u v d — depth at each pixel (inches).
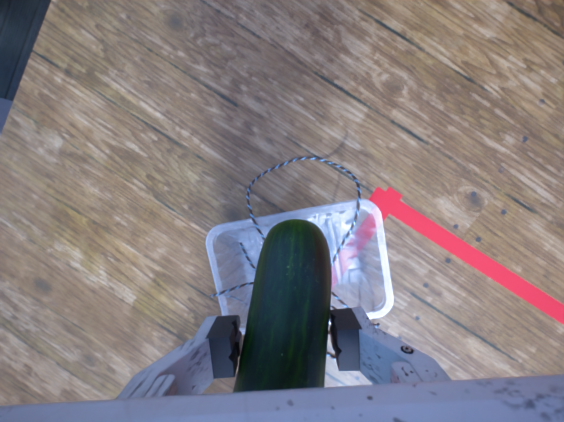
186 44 10.49
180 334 12.50
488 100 9.67
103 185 11.78
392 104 10.03
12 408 2.06
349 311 3.75
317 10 9.82
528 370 11.01
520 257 10.37
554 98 9.44
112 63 10.92
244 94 10.55
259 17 10.06
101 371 13.30
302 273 3.29
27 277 12.93
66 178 11.91
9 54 47.53
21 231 12.57
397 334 11.37
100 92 11.15
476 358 11.17
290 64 10.20
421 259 10.79
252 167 10.95
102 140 11.46
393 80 9.90
